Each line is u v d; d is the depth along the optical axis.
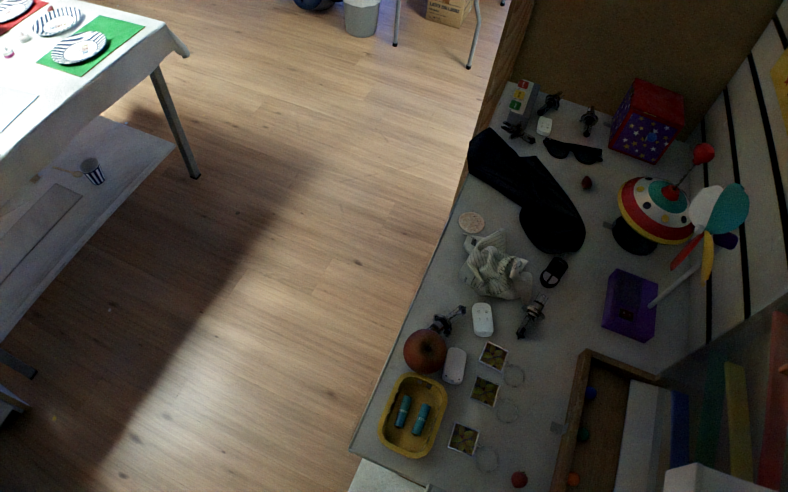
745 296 0.666
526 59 1.159
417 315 0.781
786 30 0.758
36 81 1.237
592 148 1.029
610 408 0.702
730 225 0.560
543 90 1.207
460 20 2.830
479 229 0.892
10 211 1.599
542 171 0.997
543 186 0.963
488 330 0.762
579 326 0.790
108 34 1.377
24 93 1.196
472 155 1.014
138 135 1.862
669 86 1.051
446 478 0.638
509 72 1.188
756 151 0.768
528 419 0.693
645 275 0.862
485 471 0.643
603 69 1.092
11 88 1.206
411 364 0.679
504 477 0.643
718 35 0.912
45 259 1.496
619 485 0.630
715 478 0.196
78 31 1.384
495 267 0.796
